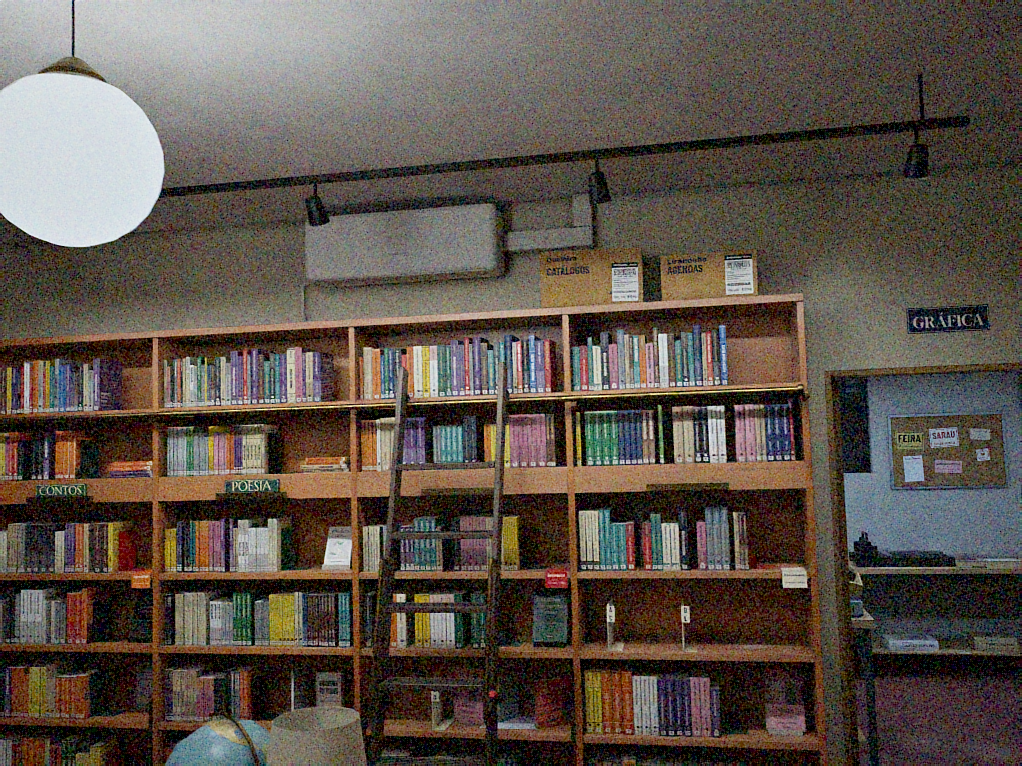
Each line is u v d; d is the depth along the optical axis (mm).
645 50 2497
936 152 3476
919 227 3682
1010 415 7652
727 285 3521
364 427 3794
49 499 3979
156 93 2695
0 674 4061
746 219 3814
